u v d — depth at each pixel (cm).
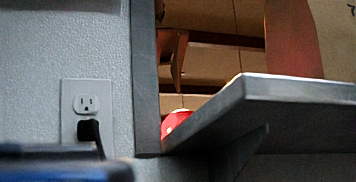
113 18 58.7
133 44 58.7
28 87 52.8
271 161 64.0
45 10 55.2
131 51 58.5
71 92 54.2
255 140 46.8
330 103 38.7
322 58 53.6
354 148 66.6
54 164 14.7
